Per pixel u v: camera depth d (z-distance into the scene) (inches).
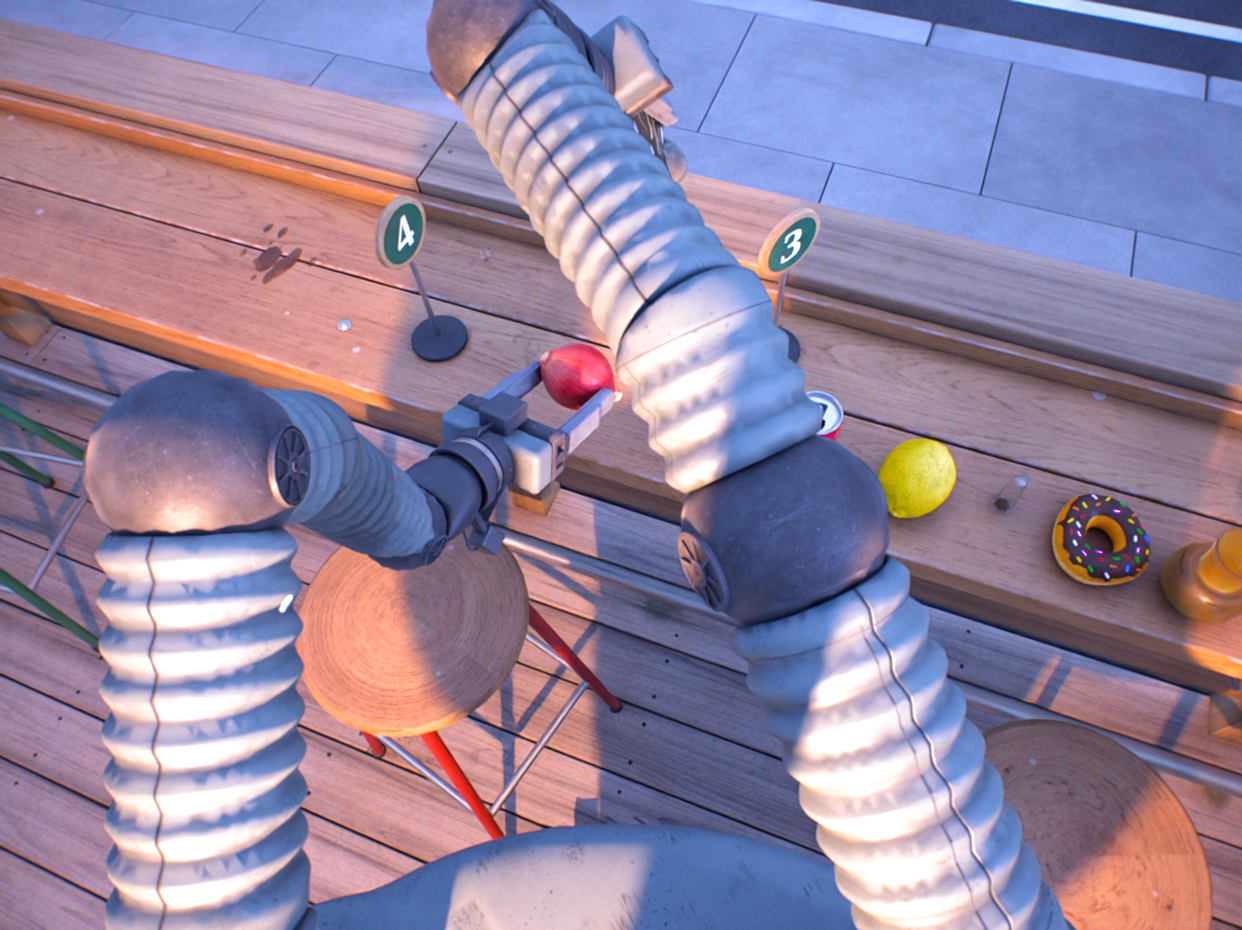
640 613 76.37
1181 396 37.93
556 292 43.80
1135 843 40.10
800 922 21.54
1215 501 36.60
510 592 47.55
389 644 46.38
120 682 14.59
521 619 46.76
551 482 79.64
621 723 71.66
